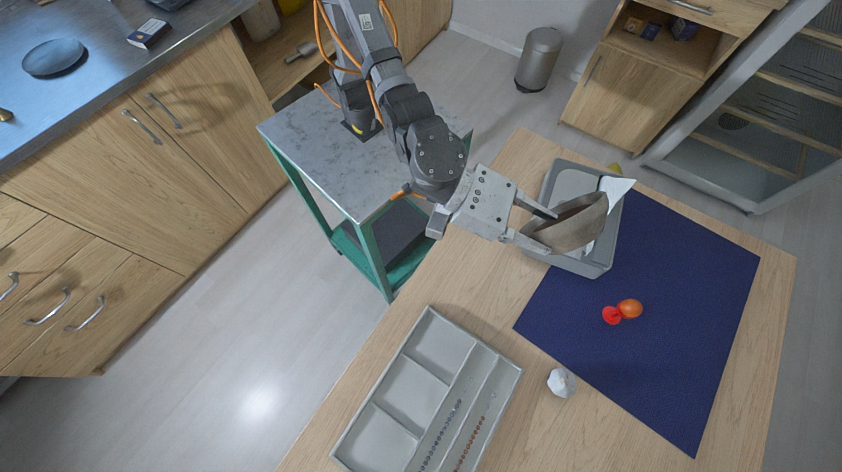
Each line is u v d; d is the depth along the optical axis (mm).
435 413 594
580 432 598
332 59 1902
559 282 715
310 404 1370
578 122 1935
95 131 941
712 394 623
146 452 1291
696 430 597
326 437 590
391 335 667
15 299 984
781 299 709
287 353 1455
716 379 634
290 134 849
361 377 633
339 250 1602
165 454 1289
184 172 1233
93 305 1197
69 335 1178
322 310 1538
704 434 599
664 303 697
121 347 1454
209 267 1622
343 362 1441
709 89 1485
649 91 1587
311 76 1923
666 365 644
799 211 1800
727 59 1485
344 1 430
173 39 992
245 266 1626
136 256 1242
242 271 1615
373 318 1525
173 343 1467
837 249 1704
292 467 570
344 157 819
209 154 1283
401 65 425
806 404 1391
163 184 1188
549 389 628
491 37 2320
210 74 1131
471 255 744
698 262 739
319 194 1811
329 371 1425
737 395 627
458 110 2092
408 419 596
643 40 1543
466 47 2356
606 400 621
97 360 1328
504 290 710
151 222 1223
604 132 1890
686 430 597
